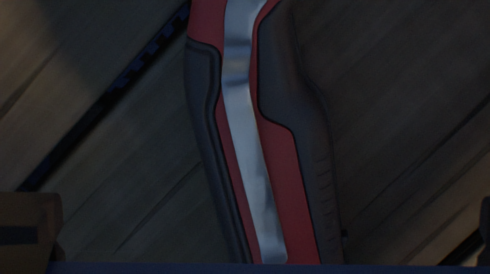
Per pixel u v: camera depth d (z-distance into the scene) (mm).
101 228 315
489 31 286
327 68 293
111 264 119
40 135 306
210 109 277
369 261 312
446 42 288
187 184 308
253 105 276
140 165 307
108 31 294
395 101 295
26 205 161
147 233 314
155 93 299
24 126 306
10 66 300
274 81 274
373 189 304
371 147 300
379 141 299
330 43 291
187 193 309
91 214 314
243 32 270
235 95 270
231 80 269
